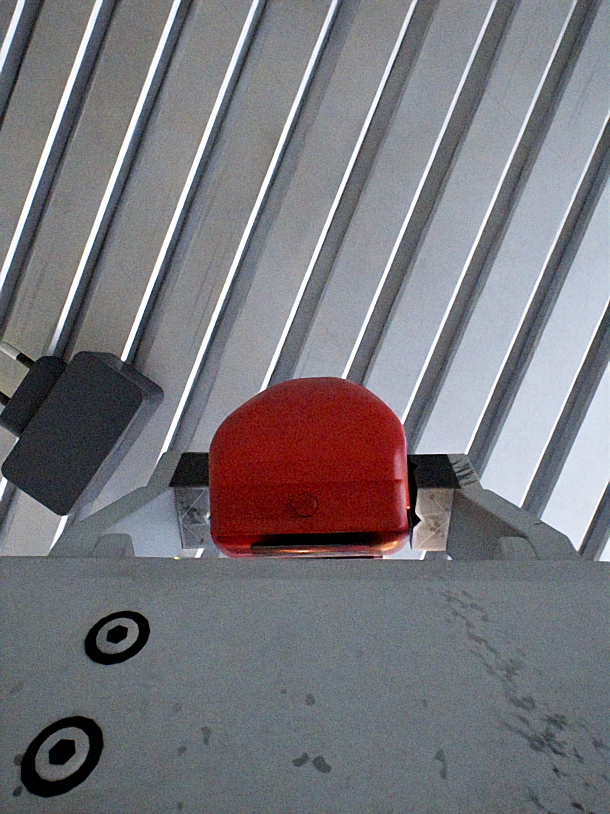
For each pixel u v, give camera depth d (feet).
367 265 0.764
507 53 0.741
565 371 0.767
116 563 0.277
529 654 0.227
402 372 0.772
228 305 0.810
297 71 0.749
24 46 0.787
